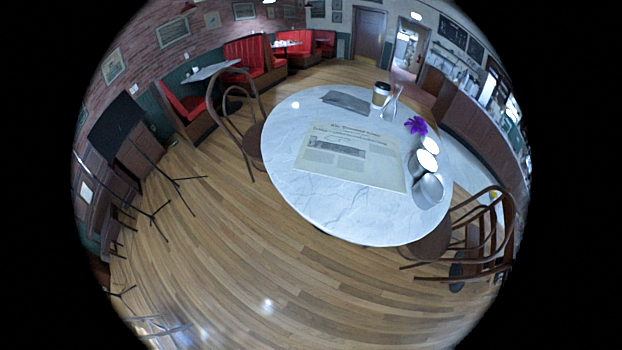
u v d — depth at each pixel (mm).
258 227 971
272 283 748
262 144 377
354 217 256
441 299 418
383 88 375
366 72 2862
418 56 2915
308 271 790
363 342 415
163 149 1455
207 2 697
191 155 1451
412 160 289
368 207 265
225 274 766
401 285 635
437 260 367
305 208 273
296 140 378
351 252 838
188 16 686
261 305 653
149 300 401
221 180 1216
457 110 1113
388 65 3064
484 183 905
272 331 532
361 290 678
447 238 400
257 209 1050
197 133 1431
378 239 227
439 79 1943
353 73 2724
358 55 3435
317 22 2902
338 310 615
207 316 534
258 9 1617
